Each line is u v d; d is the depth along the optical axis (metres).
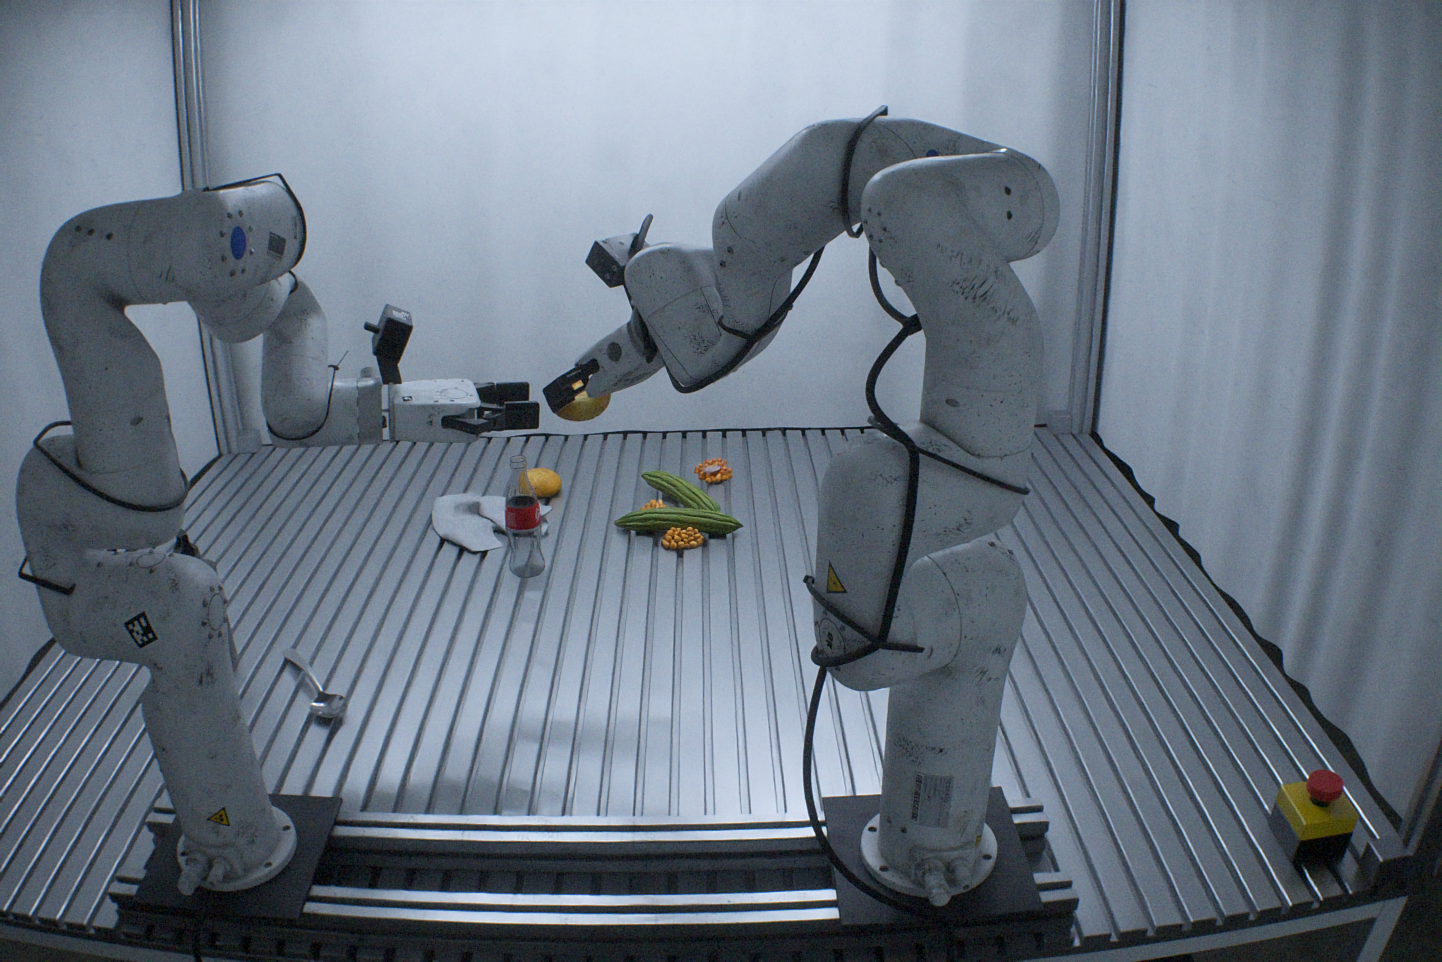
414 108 1.819
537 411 1.245
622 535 1.698
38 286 1.331
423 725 1.256
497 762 1.184
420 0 1.741
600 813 1.129
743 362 1.021
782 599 1.520
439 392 1.218
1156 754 1.187
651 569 1.610
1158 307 1.753
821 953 0.935
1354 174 1.127
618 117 1.862
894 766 0.922
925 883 0.916
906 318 0.791
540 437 2.073
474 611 1.484
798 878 1.026
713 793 1.146
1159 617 1.464
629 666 1.366
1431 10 0.906
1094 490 1.853
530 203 1.914
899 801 0.928
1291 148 1.258
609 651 1.397
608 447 2.025
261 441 2.041
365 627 1.438
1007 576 0.852
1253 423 1.423
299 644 1.393
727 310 0.955
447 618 1.465
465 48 1.788
